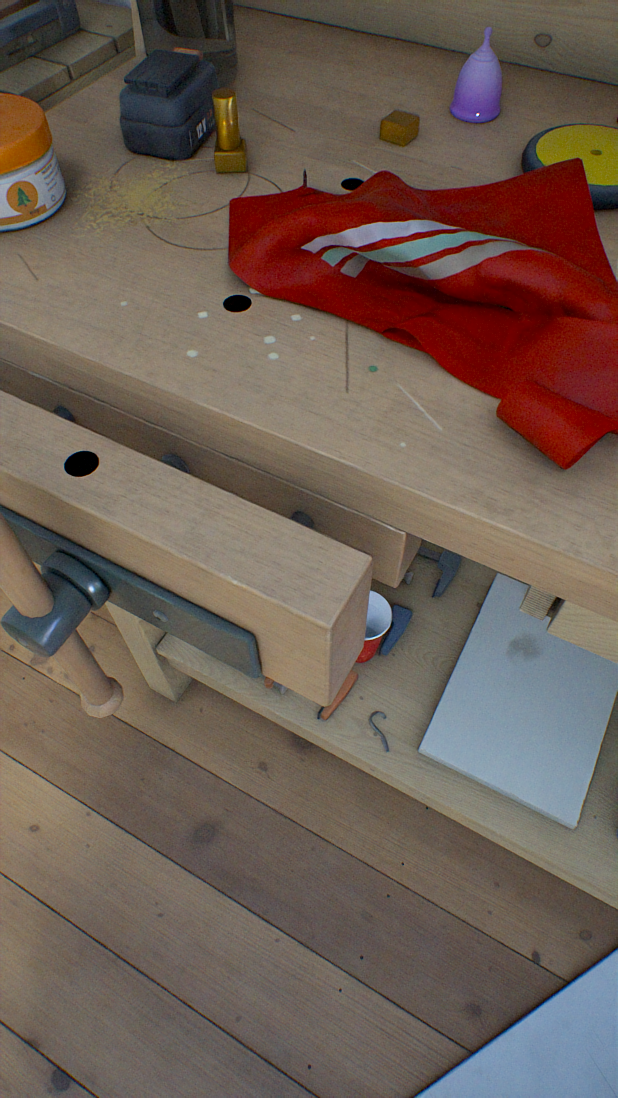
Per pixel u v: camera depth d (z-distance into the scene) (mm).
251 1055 938
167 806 1123
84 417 490
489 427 392
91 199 531
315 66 661
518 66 657
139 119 542
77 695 1232
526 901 1041
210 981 986
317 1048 942
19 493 392
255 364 424
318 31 707
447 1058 934
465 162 558
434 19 664
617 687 983
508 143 575
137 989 981
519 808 908
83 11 819
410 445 385
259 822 1108
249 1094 914
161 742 1182
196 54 563
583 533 350
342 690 986
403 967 994
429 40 679
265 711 1046
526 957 1001
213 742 1182
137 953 1006
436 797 917
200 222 512
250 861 1075
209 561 343
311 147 573
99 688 483
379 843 1089
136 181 545
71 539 407
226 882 1059
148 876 1064
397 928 1022
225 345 434
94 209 523
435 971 991
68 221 514
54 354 446
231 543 349
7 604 1338
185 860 1077
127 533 356
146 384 418
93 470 399
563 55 634
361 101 619
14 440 390
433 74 649
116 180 546
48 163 494
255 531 353
